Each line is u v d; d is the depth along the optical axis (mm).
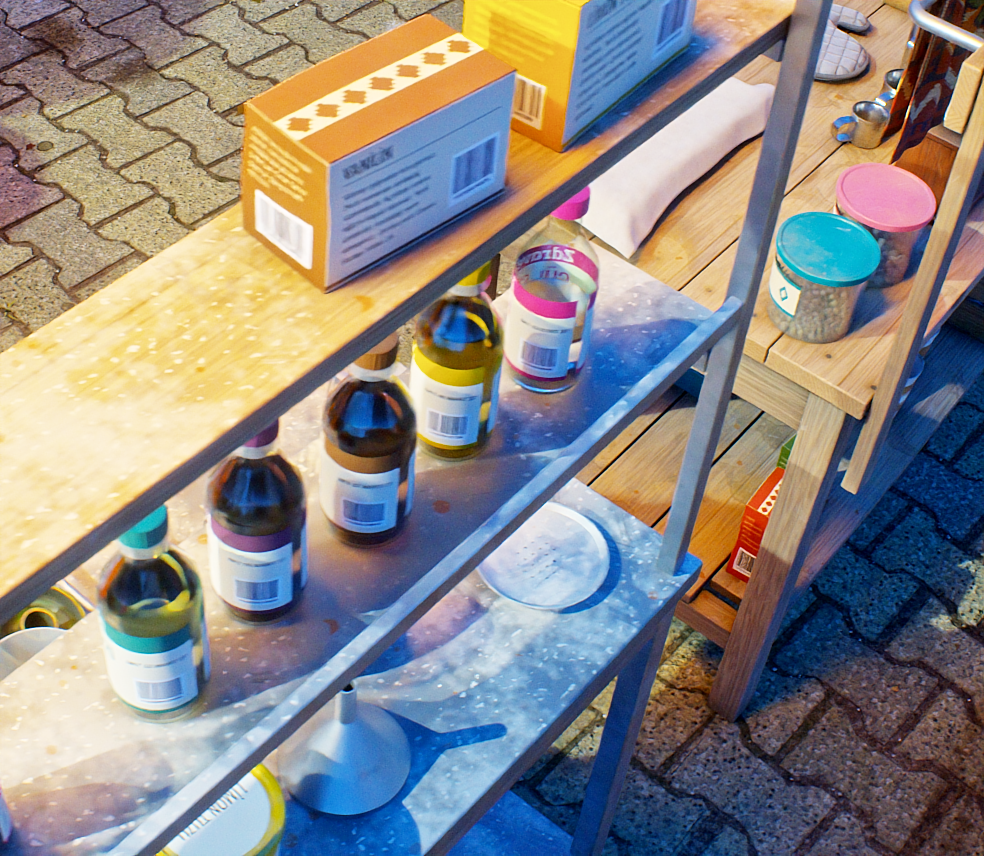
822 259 1689
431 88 781
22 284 2804
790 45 1031
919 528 2481
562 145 883
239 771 853
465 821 1214
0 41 3405
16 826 855
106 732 909
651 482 2269
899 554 2437
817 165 1997
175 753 902
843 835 2044
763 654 2089
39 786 877
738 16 1015
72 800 872
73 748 899
